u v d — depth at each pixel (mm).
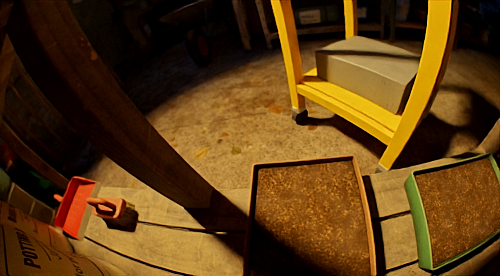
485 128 396
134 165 226
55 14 72
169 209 383
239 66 1271
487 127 391
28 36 55
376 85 379
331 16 1115
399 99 339
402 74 330
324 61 484
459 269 110
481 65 655
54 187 649
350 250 212
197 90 1174
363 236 220
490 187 145
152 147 236
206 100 1048
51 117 1031
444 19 111
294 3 1397
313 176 316
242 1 1309
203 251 300
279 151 668
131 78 2096
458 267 114
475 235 116
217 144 772
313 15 1124
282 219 278
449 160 265
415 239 204
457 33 772
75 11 1054
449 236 150
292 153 647
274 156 658
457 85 620
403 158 501
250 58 1333
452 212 173
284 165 348
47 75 97
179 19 1239
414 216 223
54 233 284
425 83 209
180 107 1079
